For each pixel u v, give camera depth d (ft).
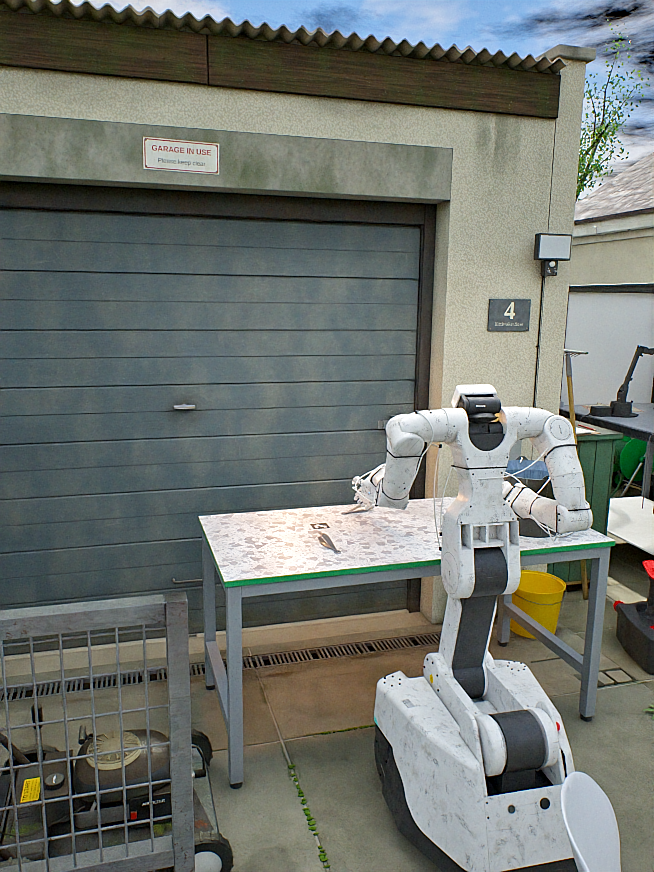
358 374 10.960
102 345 9.829
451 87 9.860
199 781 7.192
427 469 11.452
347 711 9.061
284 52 9.161
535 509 7.175
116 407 10.042
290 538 8.368
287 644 10.802
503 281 10.733
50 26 8.381
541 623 10.995
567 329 15.246
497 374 11.009
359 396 11.035
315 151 9.585
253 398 10.571
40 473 9.927
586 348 15.461
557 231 10.824
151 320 9.948
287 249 10.286
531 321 10.996
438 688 7.291
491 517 6.790
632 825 7.140
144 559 10.579
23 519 9.982
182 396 10.272
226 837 6.915
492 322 10.782
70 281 9.558
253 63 9.082
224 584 7.094
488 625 7.151
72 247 9.484
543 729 6.303
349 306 10.711
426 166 10.055
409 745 6.808
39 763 3.102
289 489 11.007
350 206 10.340
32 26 8.330
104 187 9.377
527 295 10.891
